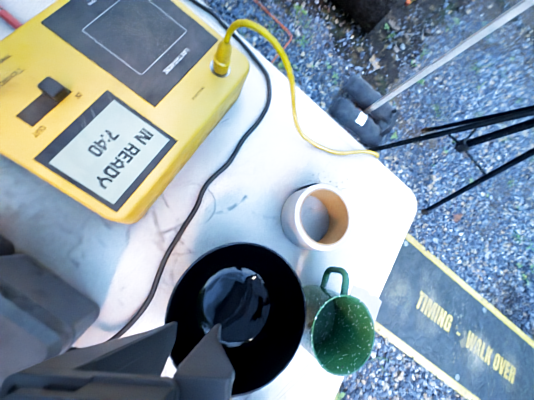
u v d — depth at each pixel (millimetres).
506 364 1472
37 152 222
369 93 1357
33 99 228
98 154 236
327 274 349
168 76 270
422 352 1295
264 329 305
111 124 244
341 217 363
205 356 102
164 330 145
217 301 306
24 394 71
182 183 331
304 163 396
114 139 243
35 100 228
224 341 295
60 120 232
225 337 298
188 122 270
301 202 328
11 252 256
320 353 321
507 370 1467
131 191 241
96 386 79
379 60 1545
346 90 1366
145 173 247
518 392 1467
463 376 1356
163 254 310
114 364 106
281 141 389
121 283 291
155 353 136
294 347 266
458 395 1335
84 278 281
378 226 423
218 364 95
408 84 1110
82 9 253
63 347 192
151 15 275
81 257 283
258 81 392
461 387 1341
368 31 1463
